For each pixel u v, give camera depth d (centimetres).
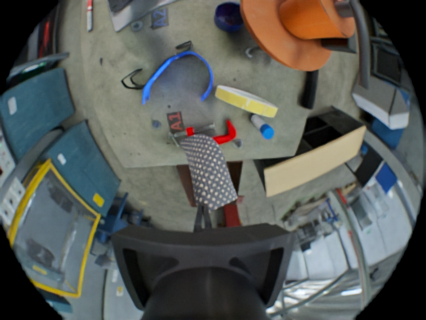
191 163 20.1
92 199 92.0
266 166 72.5
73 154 72.5
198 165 18.5
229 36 17.3
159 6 10.8
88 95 73.7
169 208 199.5
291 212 226.0
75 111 79.9
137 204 196.4
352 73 50.9
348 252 247.3
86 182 87.6
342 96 73.6
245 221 247.7
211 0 11.1
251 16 8.2
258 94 25.8
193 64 21.5
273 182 79.0
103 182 114.3
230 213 156.6
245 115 29.5
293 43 9.8
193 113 29.0
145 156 37.1
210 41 18.2
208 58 20.8
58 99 48.8
